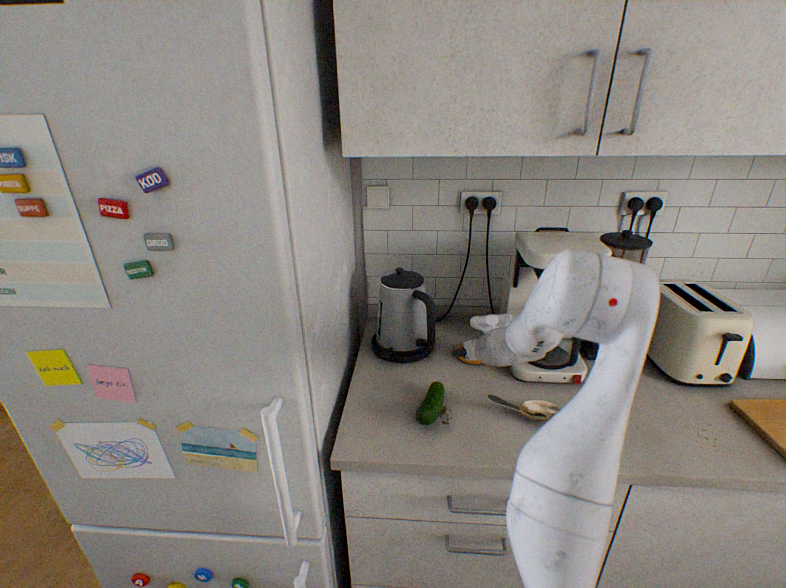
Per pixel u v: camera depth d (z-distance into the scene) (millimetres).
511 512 409
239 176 574
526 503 393
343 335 1117
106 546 983
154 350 717
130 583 1046
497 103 779
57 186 597
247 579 1001
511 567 990
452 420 945
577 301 404
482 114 789
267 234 609
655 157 1115
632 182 1147
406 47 750
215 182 580
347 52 760
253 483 849
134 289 666
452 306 1350
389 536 971
